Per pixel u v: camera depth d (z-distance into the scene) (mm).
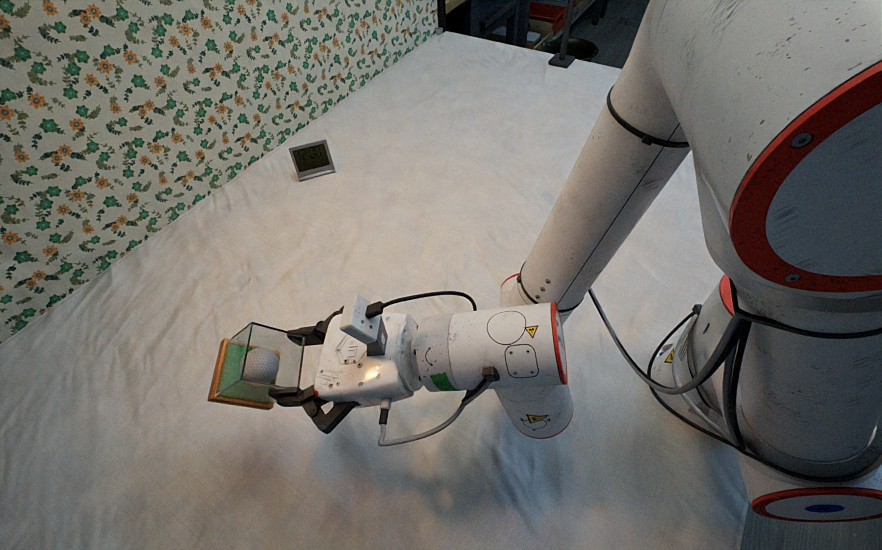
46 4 658
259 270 859
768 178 152
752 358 313
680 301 760
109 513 594
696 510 558
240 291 828
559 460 605
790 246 175
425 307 781
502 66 1332
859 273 182
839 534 1264
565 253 434
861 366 259
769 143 147
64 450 652
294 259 872
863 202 156
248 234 925
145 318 800
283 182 1031
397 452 624
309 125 1181
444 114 1179
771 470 404
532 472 598
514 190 968
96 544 571
